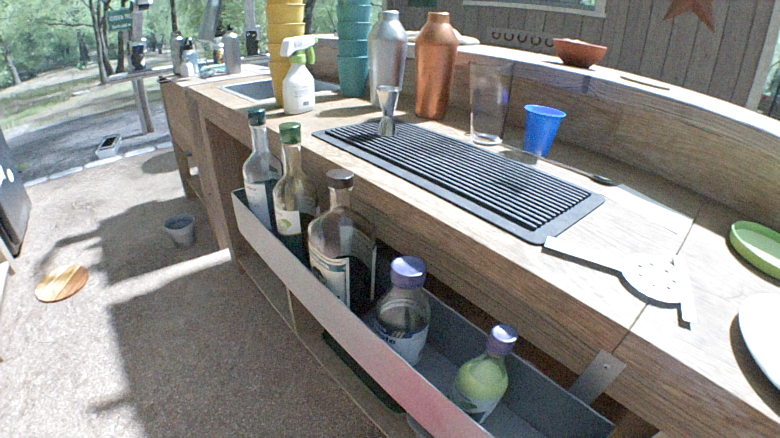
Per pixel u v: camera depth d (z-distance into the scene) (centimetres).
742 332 21.7
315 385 113.6
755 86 166.8
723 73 183.4
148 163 281.0
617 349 26.6
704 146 46.7
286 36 73.7
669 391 23.0
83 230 189.5
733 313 25.5
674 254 34.3
